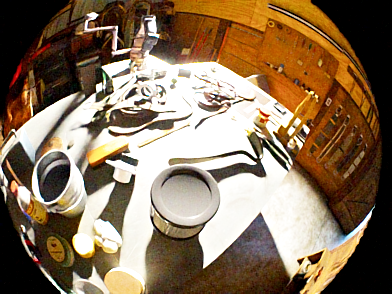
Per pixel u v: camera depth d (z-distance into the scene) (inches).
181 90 32.24
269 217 56.26
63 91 77.77
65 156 12.12
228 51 86.40
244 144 24.88
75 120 21.64
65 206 9.94
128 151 19.76
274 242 48.81
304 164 78.36
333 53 34.11
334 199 58.34
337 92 44.77
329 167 63.41
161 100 26.15
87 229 12.37
